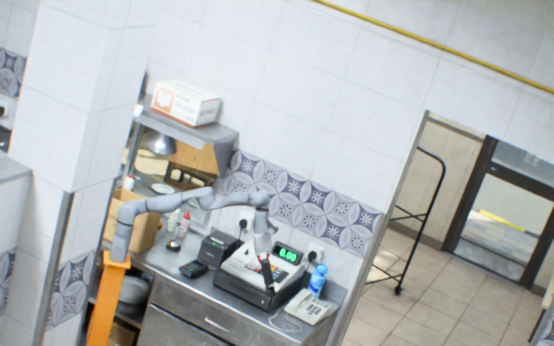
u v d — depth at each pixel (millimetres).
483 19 4258
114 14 2771
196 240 5148
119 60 2925
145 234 4737
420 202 8773
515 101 4301
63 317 3348
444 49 4344
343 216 4831
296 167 4868
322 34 4612
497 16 4227
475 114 4399
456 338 7100
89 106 2887
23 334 3271
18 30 5388
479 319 7582
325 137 4755
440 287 7974
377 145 4650
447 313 7497
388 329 6886
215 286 4693
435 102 4466
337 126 4712
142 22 2950
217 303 4552
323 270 4821
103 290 4582
